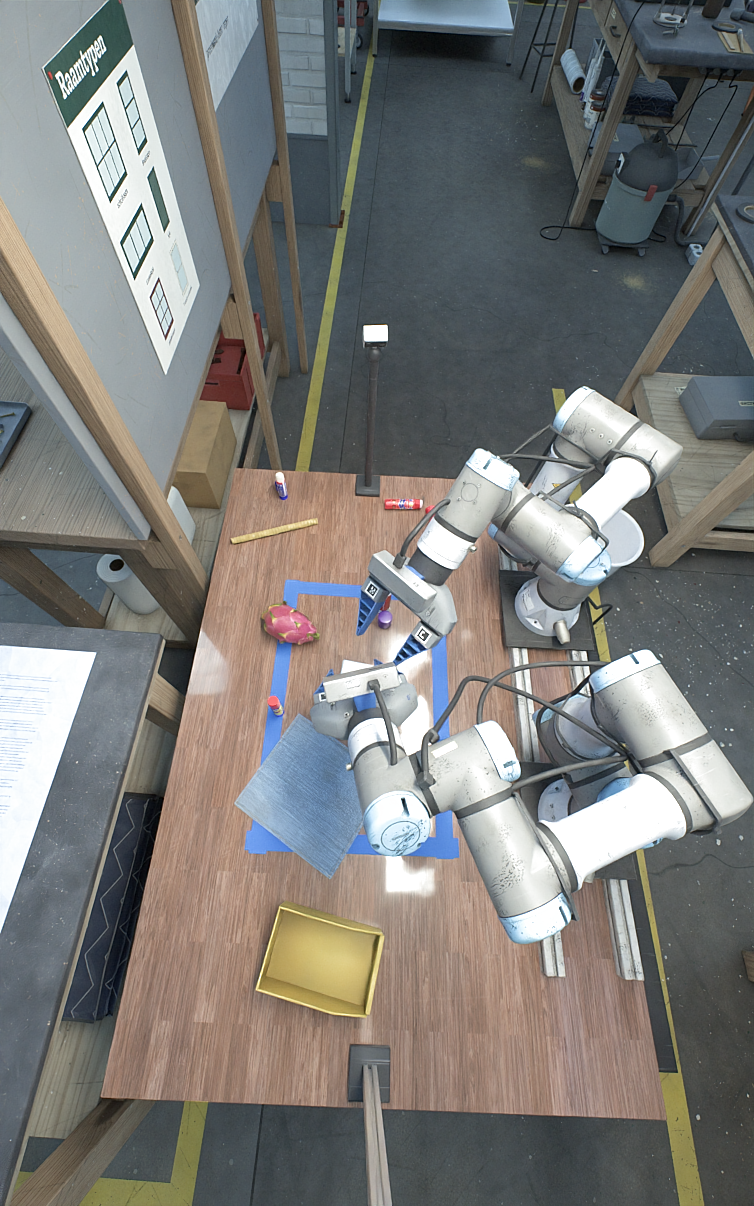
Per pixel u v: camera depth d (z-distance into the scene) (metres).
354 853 0.832
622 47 2.465
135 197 0.785
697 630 1.865
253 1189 1.157
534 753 0.888
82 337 0.680
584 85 3.444
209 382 2.080
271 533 1.113
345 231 3.073
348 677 0.566
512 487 0.566
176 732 1.284
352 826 0.850
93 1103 1.055
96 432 0.711
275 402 2.359
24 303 0.540
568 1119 1.227
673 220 3.256
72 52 0.614
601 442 0.690
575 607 0.928
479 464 0.550
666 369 2.558
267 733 0.919
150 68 0.808
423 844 0.841
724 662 1.808
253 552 1.102
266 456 2.200
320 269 2.877
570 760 0.706
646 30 2.310
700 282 1.840
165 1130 1.196
